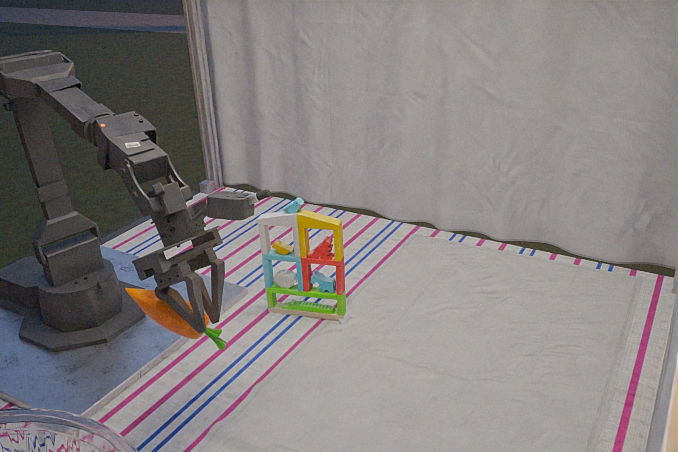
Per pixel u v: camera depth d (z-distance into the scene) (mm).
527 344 1034
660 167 1158
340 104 1437
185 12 1491
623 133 1157
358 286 1214
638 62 1101
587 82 1168
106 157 815
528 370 976
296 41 1434
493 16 1200
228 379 985
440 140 1346
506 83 1229
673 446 81
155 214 778
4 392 954
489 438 854
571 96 1196
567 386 940
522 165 1279
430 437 859
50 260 1043
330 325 1101
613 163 1187
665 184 1170
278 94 1523
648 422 870
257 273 1275
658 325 1069
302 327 1102
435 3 1245
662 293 1155
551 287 1186
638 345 1022
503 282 1208
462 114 1293
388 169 1434
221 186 1688
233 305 1173
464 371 980
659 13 1056
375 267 1279
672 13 1048
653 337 1040
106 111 847
